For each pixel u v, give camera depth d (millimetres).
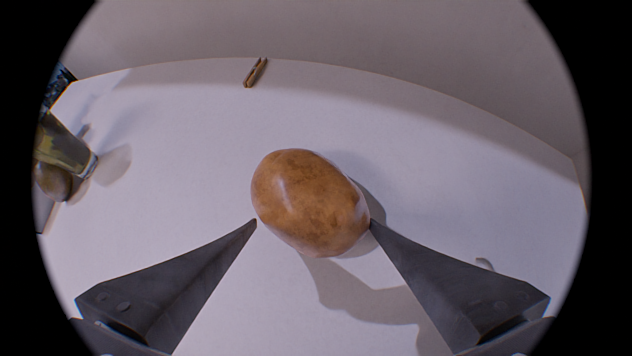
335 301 156
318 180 135
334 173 143
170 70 321
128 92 311
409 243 99
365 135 226
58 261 156
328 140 224
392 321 144
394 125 231
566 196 174
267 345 139
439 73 339
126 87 323
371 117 237
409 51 323
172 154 227
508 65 240
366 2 260
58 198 180
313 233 130
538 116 284
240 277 166
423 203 189
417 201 191
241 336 142
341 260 171
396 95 254
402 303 151
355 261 170
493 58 247
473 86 326
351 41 346
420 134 225
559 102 221
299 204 131
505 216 175
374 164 210
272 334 144
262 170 146
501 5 158
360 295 157
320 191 133
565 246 143
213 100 263
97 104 318
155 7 297
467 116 240
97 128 274
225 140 230
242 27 360
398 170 206
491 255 159
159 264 68
